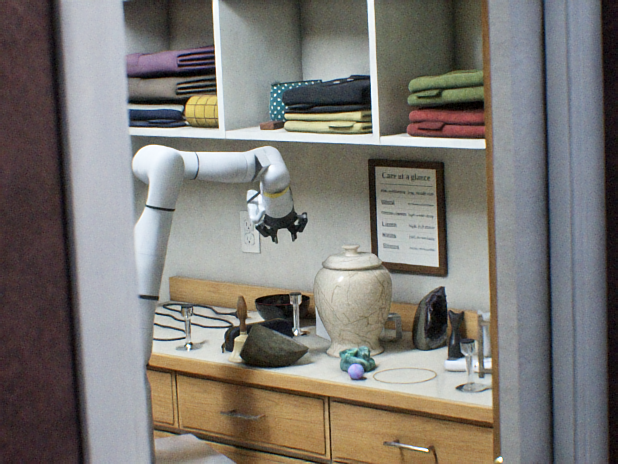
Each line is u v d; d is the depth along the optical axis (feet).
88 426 5.509
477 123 12.208
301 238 14.773
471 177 13.463
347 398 12.277
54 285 5.400
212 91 14.665
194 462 12.538
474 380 12.225
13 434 5.304
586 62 7.783
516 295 7.772
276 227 13.479
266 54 14.105
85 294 5.450
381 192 14.069
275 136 13.414
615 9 7.788
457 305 13.742
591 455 8.059
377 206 14.119
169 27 15.480
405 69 12.906
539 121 7.823
